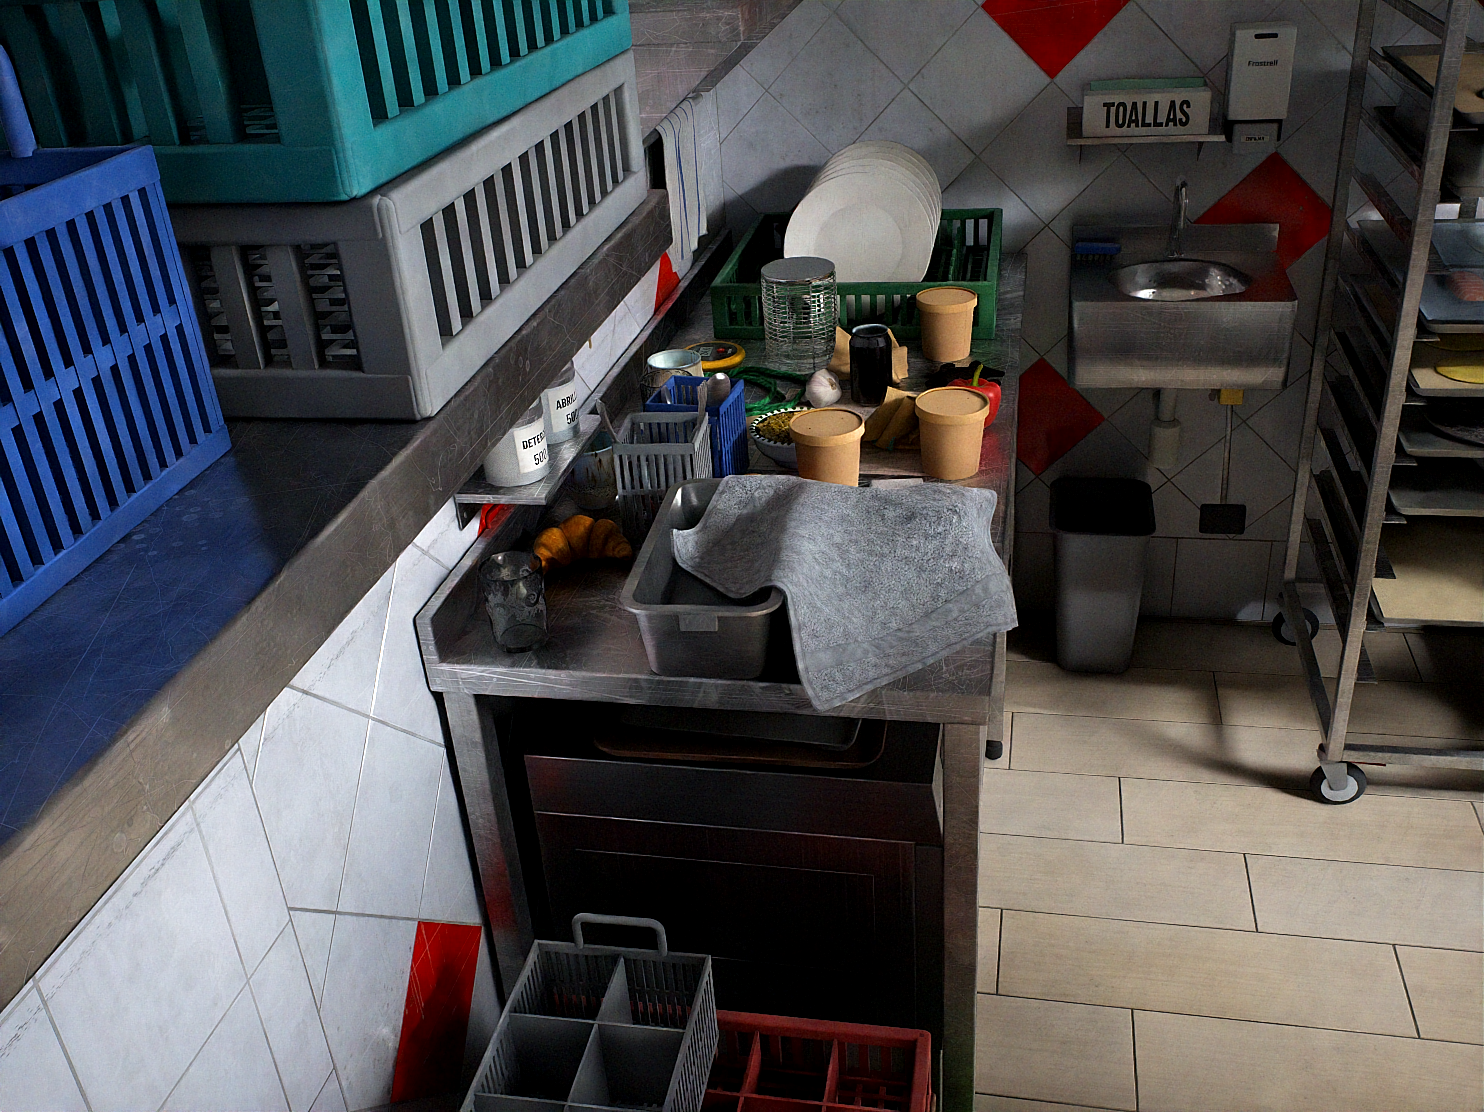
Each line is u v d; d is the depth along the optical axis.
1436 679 2.908
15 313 0.466
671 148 2.245
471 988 1.754
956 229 2.869
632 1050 1.496
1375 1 2.440
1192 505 3.055
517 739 1.878
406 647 1.535
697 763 1.667
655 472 1.760
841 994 1.791
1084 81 2.681
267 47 0.532
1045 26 2.648
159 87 0.553
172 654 0.446
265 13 0.526
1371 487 2.236
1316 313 2.802
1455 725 2.765
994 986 2.242
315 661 1.342
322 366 0.612
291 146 0.550
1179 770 2.699
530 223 0.744
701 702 1.517
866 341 2.093
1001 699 2.691
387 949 1.518
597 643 1.584
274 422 0.622
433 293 0.628
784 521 1.598
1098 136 2.591
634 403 2.233
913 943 1.724
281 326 0.696
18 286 0.471
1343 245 2.728
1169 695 2.924
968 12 2.664
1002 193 2.815
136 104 0.628
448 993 1.684
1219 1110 2.003
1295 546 2.962
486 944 1.797
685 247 2.340
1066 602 2.932
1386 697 2.864
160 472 0.548
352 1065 1.448
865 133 2.813
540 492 1.625
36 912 0.375
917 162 2.647
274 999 1.291
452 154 0.629
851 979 1.774
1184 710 2.873
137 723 0.415
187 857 1.149
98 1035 1.046
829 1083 1.547
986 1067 2.100
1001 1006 2.204
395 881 1.530
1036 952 2.301
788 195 2.907
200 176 0.564
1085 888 2.427
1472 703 2.826
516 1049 1.531
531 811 1.942
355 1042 1.453
